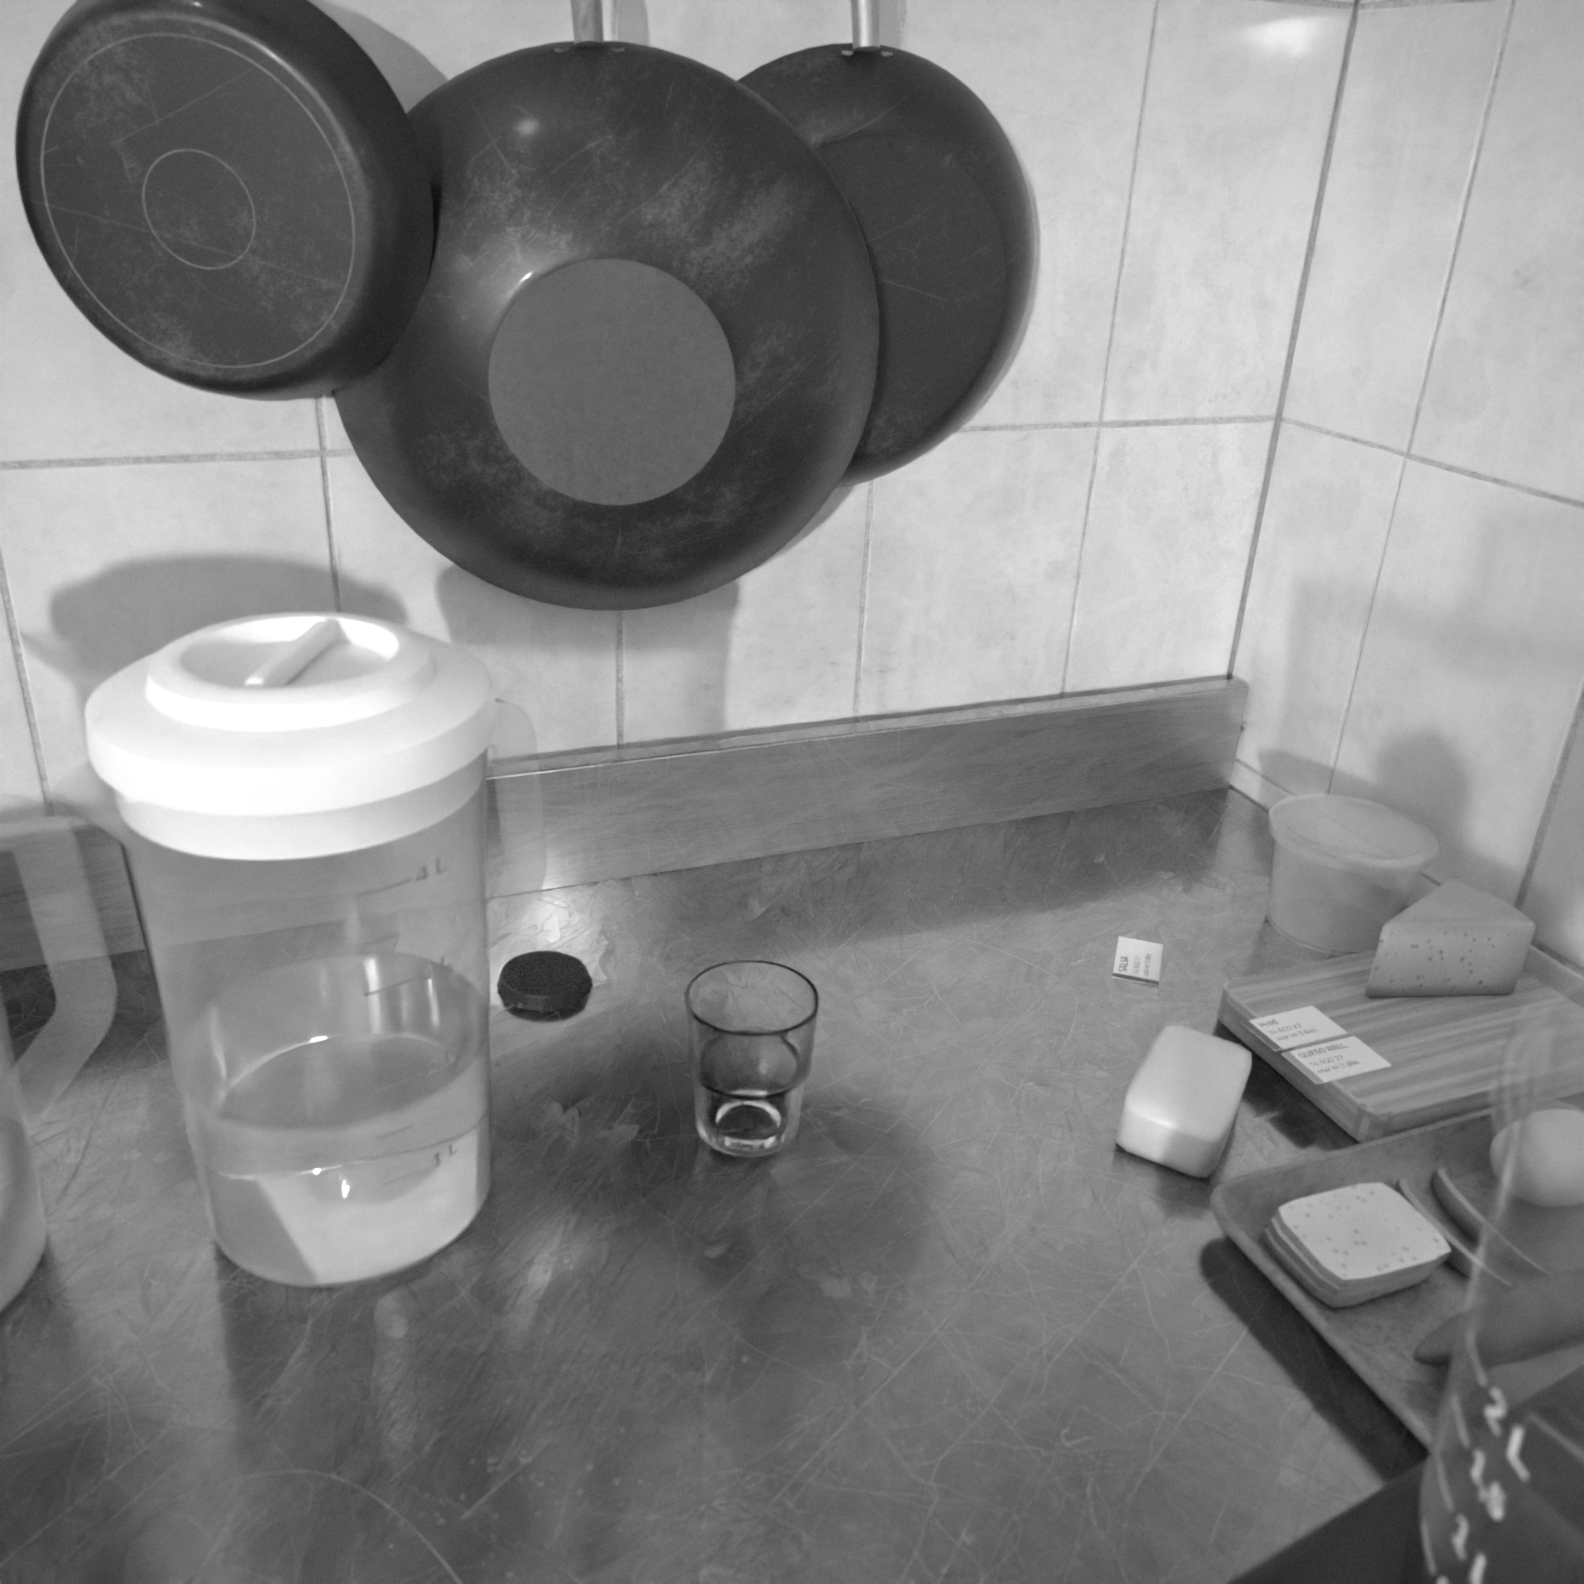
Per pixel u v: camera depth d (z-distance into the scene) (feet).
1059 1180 2.574
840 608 3.607
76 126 2.402
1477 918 2.976
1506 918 2.981
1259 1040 2.942
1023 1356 2.197
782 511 3.060
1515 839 3.306
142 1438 1.996
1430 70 3.263
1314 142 3.557
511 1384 2.108
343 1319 2.208
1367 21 3.414
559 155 2.578
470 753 2.005
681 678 3.523
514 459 2.792
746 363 2.762
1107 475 3.744
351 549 3.089
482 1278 2.298
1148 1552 1.899
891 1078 2.832
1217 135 3.448
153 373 2.801
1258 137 3.492
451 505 2.905
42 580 2.883
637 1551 1.869
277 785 1.820
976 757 3.797
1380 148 3.427
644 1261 2.347
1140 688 4.092
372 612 3.164
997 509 3.659
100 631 2.966
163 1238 2.350
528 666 3.358
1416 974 3.006
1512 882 3.329
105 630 2.969
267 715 1.868
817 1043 2.931
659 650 3.469
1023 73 3.202
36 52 2.518
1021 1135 2.686
